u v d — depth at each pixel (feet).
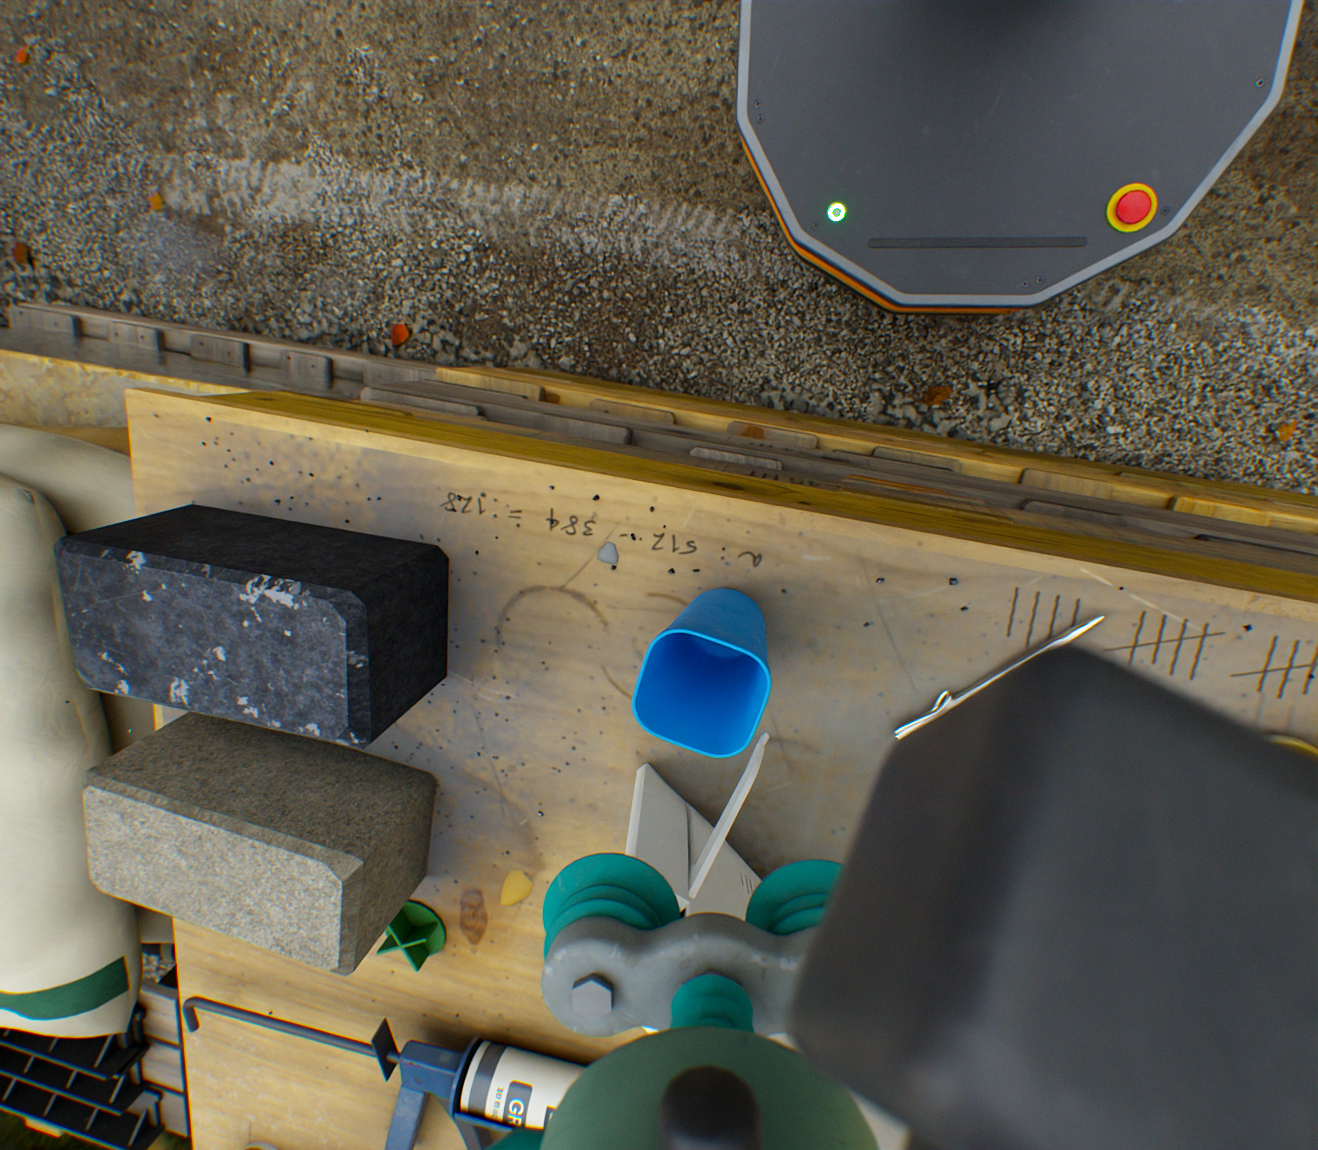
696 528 1.455
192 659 1.384
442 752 1.736
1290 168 3.108
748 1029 0.447
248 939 1.574
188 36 3.872
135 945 2.450
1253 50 2.369
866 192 2.703
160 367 4.025
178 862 1.550
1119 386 3.460
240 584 1.312
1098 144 2.522
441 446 1.517
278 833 1.491
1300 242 3.174
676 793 1.579
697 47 3.420
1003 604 1.378
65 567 1.382
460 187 3.813
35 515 1.912
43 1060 3.729
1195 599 1.308
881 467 2.378
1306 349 3.284
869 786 1.539
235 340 3.934
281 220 4.061
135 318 4.199
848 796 1.557
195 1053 2.253
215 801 1.538
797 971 0.476
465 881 1.838
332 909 1.498
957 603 1.394
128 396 1.631
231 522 1.577
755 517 1.425
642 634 1.545
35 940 2.204
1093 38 2.442
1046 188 2.588
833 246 2.777
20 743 2.025
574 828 1.724
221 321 4.316
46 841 2.132
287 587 1.301
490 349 4.038
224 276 4.207
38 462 2.152
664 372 3.882
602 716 1.622
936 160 2.631
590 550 1.514
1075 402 3.511
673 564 1.487
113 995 2.378
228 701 1.396
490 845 1.789
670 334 3.802
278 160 3.965
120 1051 3.464
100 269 4.374
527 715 1.660
